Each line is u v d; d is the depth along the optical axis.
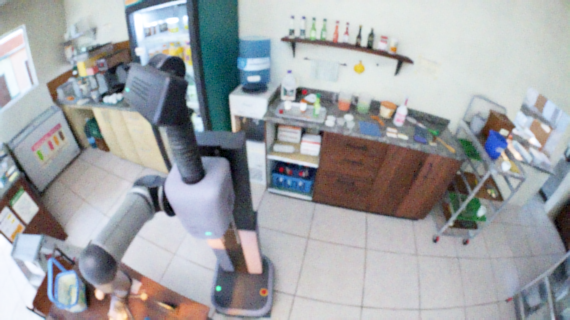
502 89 1.197
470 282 1.272
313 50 1.582
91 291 0.591
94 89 1.708
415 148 1.328
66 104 1.981
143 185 0.501
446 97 1.469
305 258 1.609
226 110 1.738
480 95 1.328
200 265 1.496
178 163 0.460
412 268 1.488
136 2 0.971
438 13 1.093
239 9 1.484
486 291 1.151
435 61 1.328
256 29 1.572
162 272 1.395
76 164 2.236
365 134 1.385
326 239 1.748
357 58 1.528
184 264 1.483
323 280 1.462
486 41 1.043
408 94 1.577
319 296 1.362
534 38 0.761
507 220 1.736
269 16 1.480
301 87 1.784
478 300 1.111
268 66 1.530
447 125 1.587
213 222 0.543
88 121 2.222
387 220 1.895
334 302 1.321
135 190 0.470
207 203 0.497
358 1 1.246
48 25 1.439
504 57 1.033
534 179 1.493
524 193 1.662
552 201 1.547
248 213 0.820
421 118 1.638
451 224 1.508
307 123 1.451
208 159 0.574
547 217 1.605
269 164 1.898
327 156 1.598
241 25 1.572
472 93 1.351
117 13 1.628
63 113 2.160
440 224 1.819
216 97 1.529
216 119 1.605
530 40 0.798
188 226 0.554
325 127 1.428
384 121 1.547
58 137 1.943
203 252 1.589
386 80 1.567
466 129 1.410
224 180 0.543
